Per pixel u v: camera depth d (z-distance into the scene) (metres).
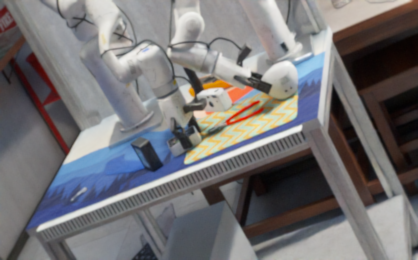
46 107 6.215
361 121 3.361
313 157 4.521
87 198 2.974
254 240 4.198
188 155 2.879
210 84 3.228
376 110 3.757
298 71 3.048
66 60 3.487
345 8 3.693
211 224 3.335
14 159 5.647
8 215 5.384
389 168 3.424
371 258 2.869
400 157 3.831
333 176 2.779
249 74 2.848
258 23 3.117
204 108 2.874
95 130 3.500
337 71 3.292
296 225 4.137
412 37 3.915
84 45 3.199
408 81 3.709
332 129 3.725
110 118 3.536
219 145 2.833
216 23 3.342
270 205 4.405
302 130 2.706
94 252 4.865
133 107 3.255
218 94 3.017
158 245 3.722
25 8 3.418
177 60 2.847
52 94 6.128
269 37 3.129
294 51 3.145
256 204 4.478
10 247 5.291
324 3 3.863
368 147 3.400
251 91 3.093
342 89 3.328
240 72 2.836
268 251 3.559
